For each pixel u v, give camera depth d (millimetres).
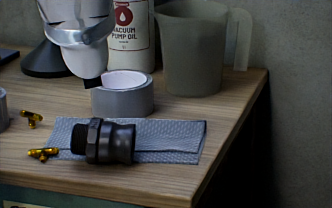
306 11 1154
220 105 1059
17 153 918
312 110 1218
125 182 840
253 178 1279
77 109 1053
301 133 1242
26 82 1164
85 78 750
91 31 700
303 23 1163
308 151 1251
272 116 1247
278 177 1291
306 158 1257
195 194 820
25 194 906
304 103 1218
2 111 973
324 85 1193
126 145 849
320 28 1158
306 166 1264
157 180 843
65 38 704
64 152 915
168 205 818
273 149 1272
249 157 1231
